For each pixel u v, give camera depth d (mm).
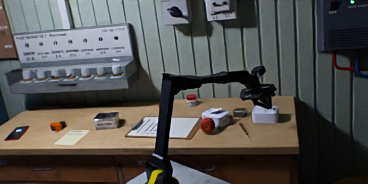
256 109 1713
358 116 1935
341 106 1937
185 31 1982
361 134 1963
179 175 1452
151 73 2110
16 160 1803
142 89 2147
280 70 1950
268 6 1852
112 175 1711
